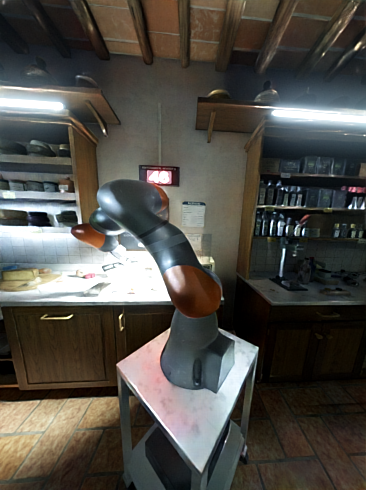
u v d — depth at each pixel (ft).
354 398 3.151
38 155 3.319
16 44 3.272
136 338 2.860
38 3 2.750
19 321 2.654
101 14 2.908
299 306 2.849
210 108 3.254
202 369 1.426
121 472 2.129
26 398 3.014
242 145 4.108
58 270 4.384
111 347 2.861
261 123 3.127
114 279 3.441
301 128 3.132
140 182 1.310
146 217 1.239
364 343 3.114
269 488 2.021
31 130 3.269
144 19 2.967
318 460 2.283
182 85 3.761
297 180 3.905
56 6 2.822
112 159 3.981
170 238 1.332
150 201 1.330
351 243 4.822
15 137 3.541
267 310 2.948
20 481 2.035
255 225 3.869
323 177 3.654
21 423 2.634
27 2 2.655
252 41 3.272
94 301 2.654
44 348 2.783
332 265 4.931
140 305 2.735
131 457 1.914
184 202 4.268
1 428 2.560
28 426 2.593
